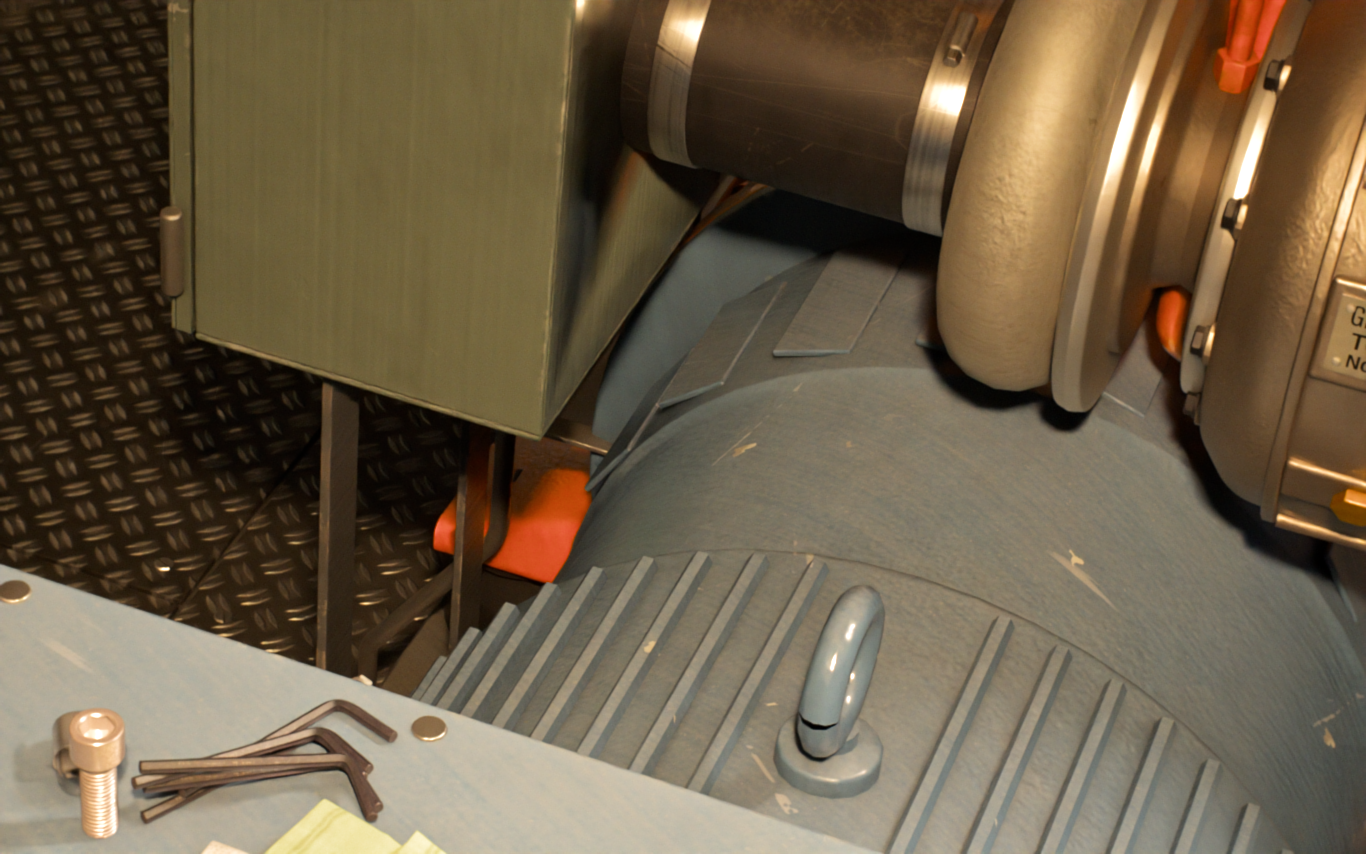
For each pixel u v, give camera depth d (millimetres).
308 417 2624
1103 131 1421
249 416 2618
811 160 1539
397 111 1512
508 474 2014
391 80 1503
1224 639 1577
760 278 1852
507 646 1518
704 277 1873
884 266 1761
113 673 1099
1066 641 1481
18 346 2666
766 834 1064
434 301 1570
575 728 1427
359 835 1026
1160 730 1458
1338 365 1387
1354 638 1666
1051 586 1537
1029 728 1417
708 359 1774
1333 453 1422
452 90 1493
